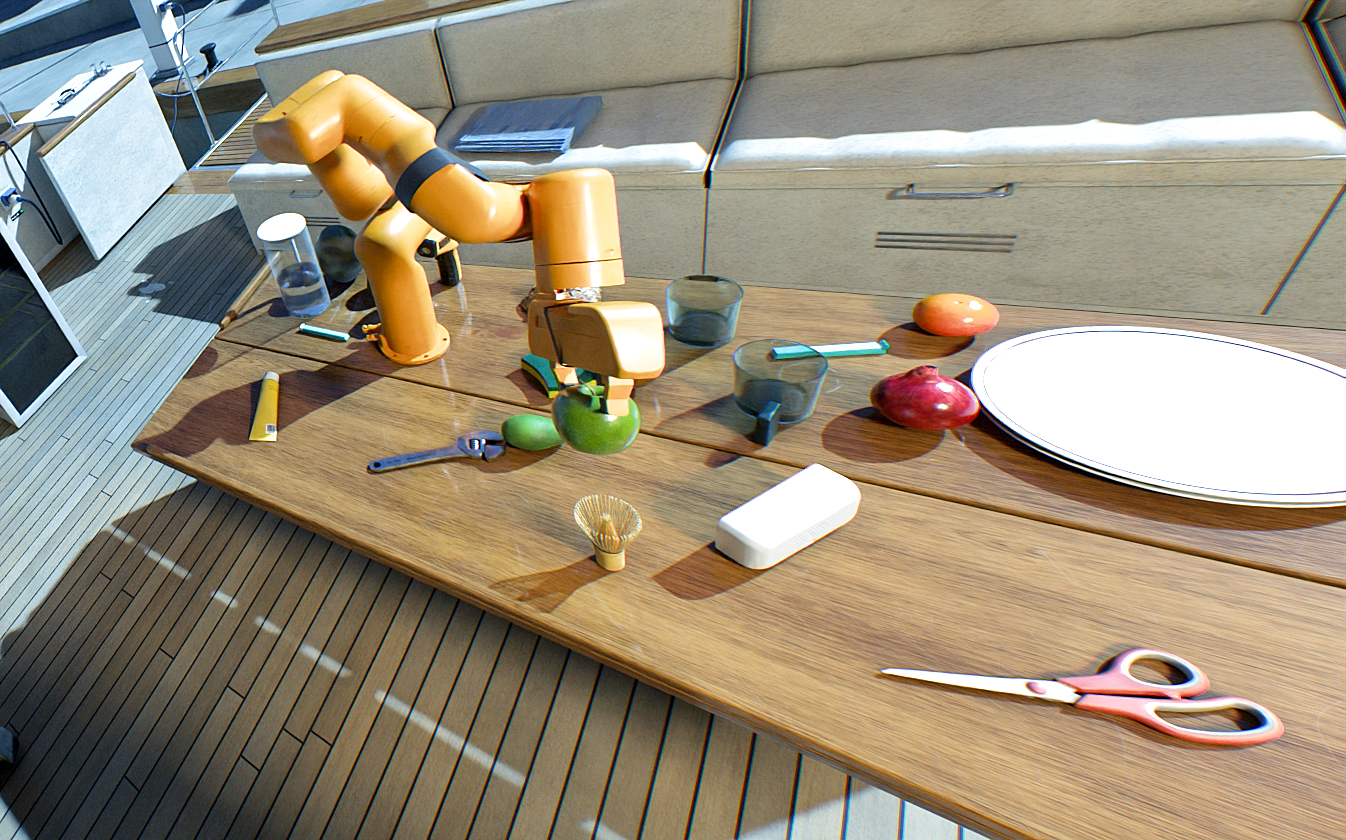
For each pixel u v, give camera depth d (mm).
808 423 838
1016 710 589
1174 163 1123
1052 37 1389
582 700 1250
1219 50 1210
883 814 987
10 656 1918
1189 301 1227
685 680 694
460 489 986
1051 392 737
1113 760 547
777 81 1678
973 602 652
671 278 1831
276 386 1298
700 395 927
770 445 839
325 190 1099
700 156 1619
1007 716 589
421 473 1036
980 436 748
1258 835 493
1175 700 549
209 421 1343
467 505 963
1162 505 642
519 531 902
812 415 843
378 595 1573
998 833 547
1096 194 1215
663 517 833
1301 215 1084
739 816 1050
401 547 962
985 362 781
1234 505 621
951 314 821
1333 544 577
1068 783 548
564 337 701
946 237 1392
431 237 1245
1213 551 605
